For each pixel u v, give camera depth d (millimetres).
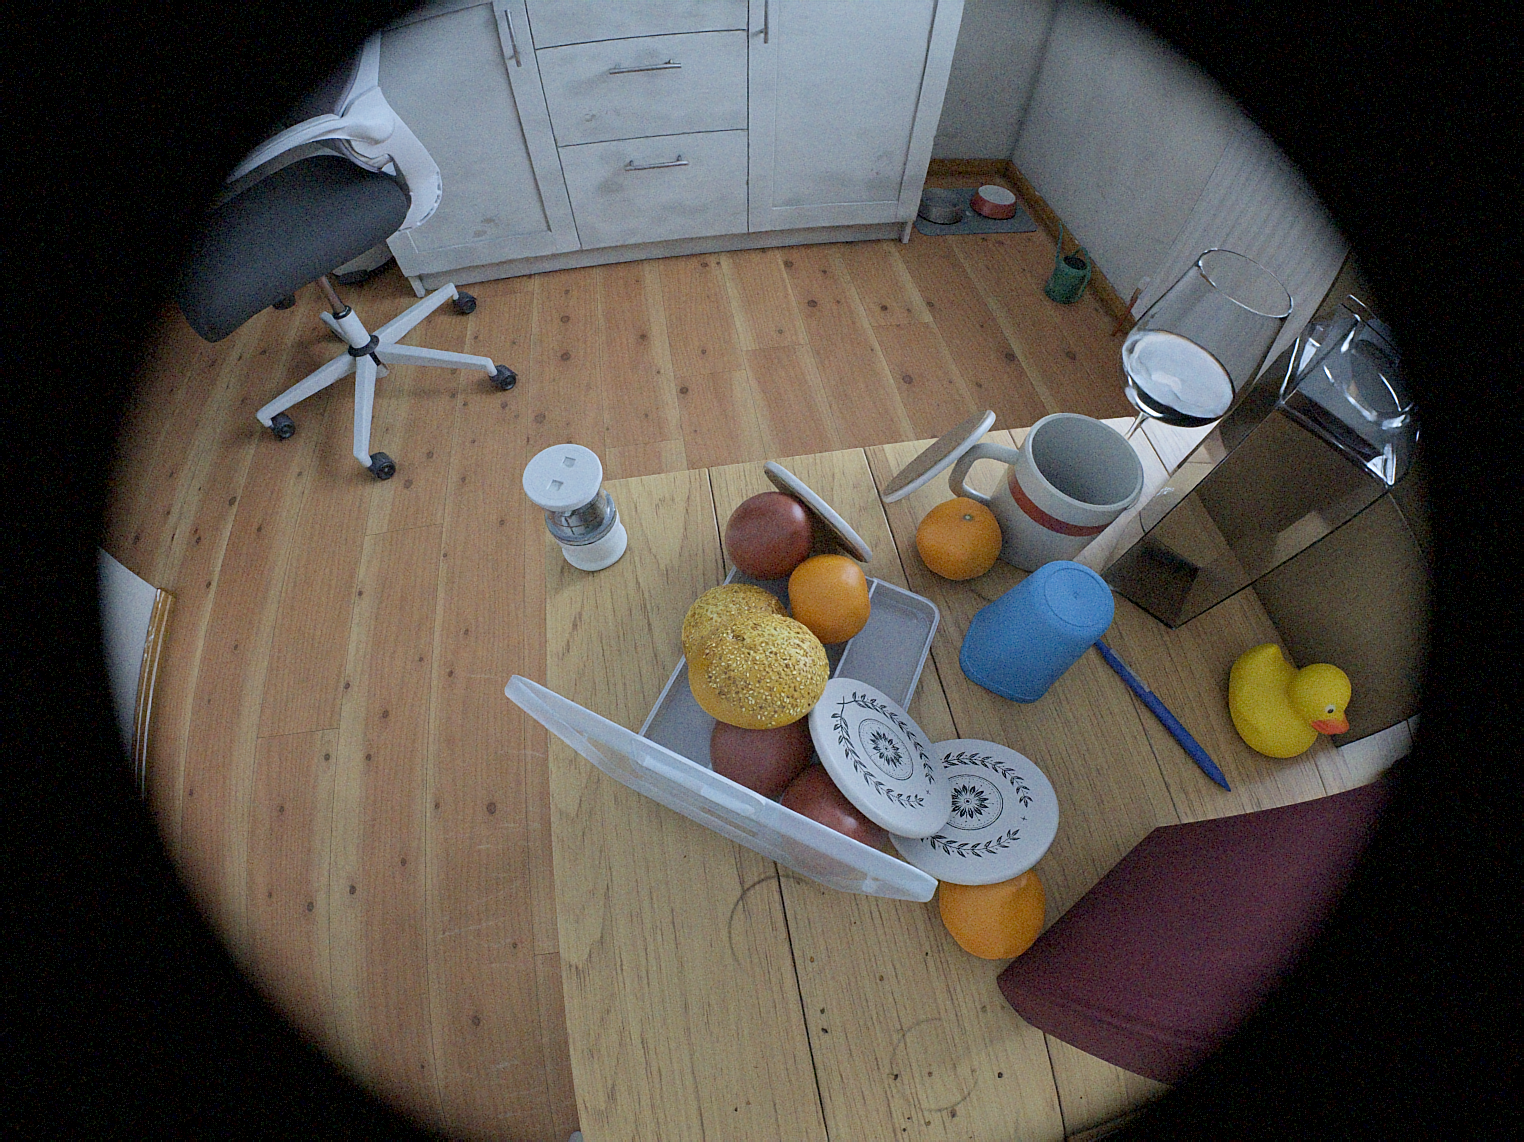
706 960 314
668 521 450
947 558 397
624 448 1413
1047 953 292
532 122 1304
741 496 462
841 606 346
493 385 1506
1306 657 391
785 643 299
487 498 1336
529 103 1262
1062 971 263
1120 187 1562
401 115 1209
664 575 428
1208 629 416
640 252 1743
